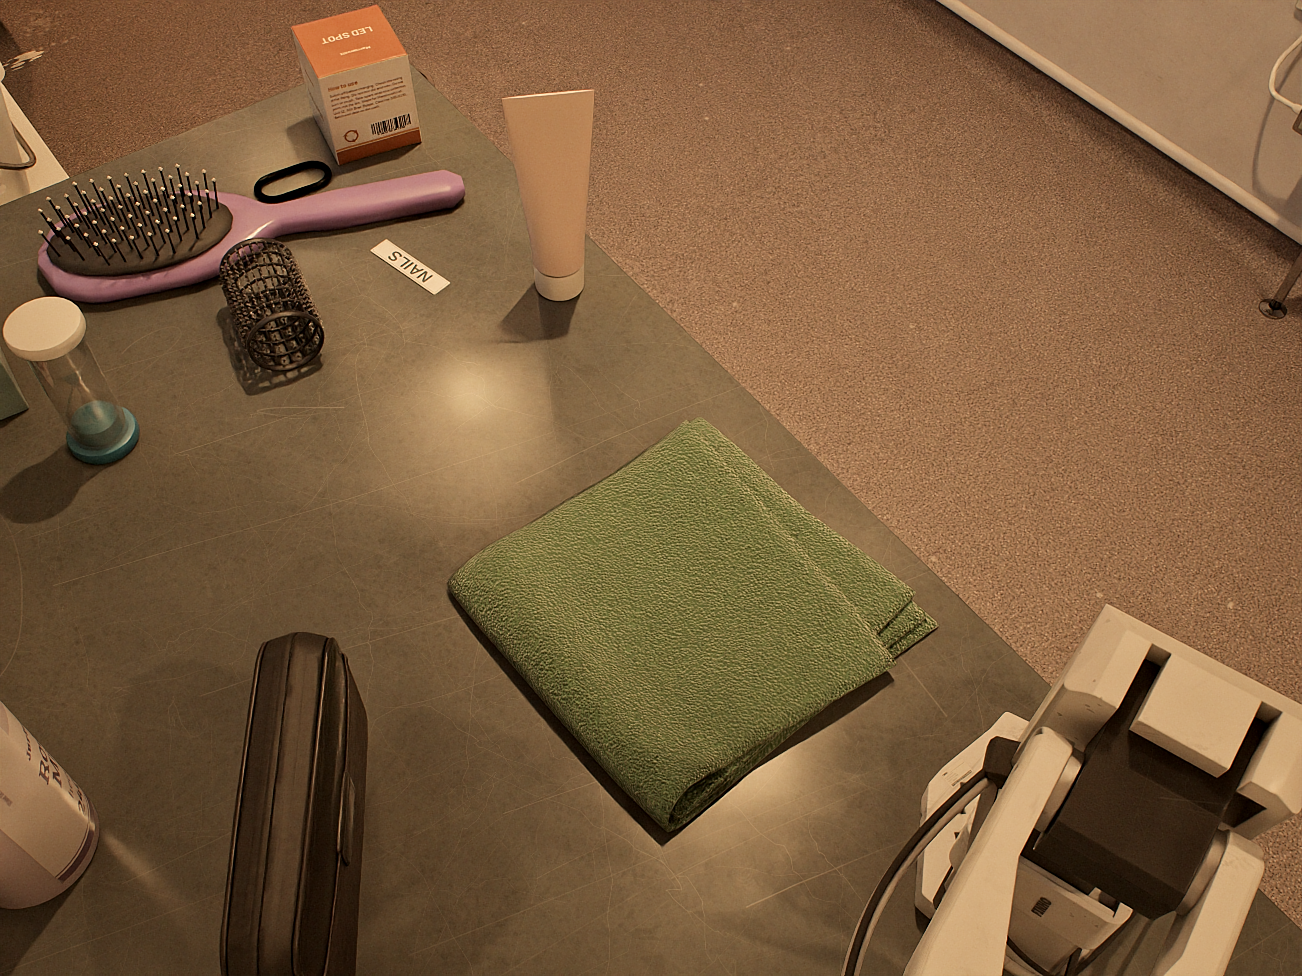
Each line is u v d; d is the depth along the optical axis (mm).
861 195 1935
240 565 577
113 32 2156
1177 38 1798
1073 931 395
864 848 503
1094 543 1559
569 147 608
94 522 590
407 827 506
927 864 484
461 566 579
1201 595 1517
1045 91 2044
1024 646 1472
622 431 627
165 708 535
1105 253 1865
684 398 640
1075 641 1477
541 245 647
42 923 481
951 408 1684
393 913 485
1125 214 1917
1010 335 1765
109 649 551
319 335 645
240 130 760
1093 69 1946
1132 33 1856
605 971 474
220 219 688
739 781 519
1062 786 266
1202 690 262
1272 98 1723
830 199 1929
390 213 708
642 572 568
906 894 493
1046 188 1949
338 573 576
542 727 532
